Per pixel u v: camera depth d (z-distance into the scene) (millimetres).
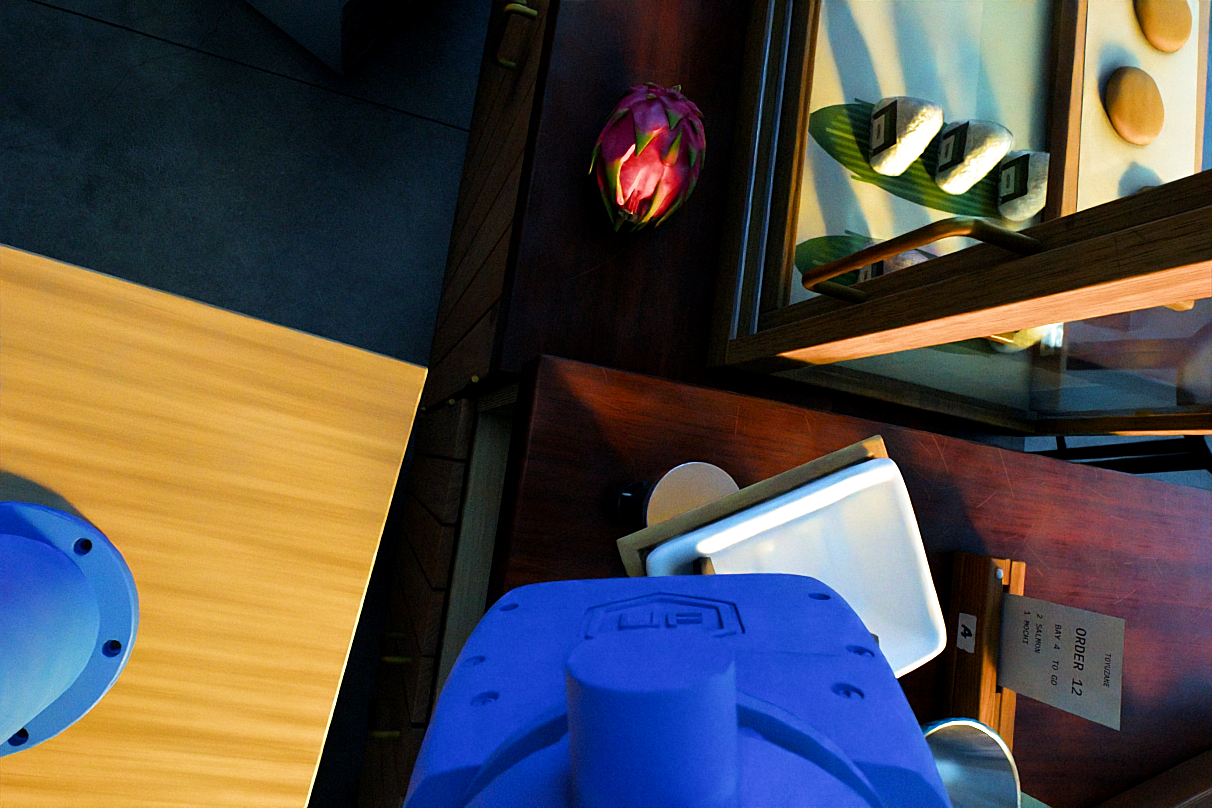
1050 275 314
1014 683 496
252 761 361
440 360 1125
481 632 161
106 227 1244
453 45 1499
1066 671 461
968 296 357
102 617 333
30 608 273
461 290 983
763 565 274
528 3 828
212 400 365
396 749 811
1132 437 2243
